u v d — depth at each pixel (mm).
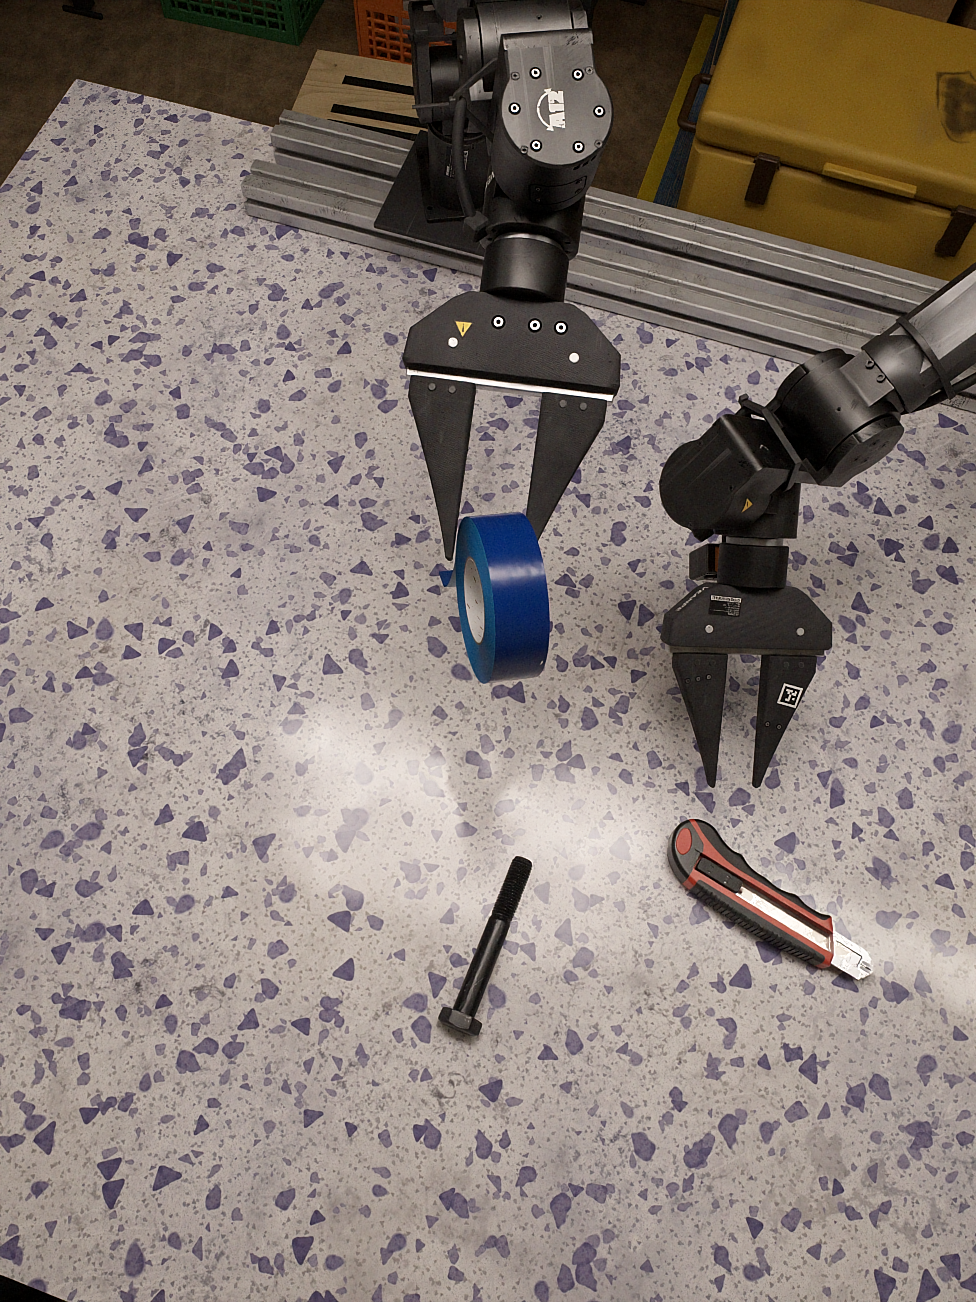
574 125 513
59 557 904
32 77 2224
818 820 828
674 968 782
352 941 785
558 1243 710
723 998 774
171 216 1056
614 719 857
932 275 1615
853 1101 749
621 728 855
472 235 586
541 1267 704
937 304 650
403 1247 707
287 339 999
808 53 1547
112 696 856
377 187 1070
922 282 993
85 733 843
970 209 1483
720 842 795
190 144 1096
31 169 1078
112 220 1053
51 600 888
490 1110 741
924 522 936
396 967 778
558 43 512
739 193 1597
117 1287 693
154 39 2276
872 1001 776
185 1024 759
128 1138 729
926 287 992
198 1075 746
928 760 850
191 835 813
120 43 2269
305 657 873
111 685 859
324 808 823
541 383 594
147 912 789
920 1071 757
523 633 548
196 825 816
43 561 902
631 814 827
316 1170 724
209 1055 751
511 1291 698
